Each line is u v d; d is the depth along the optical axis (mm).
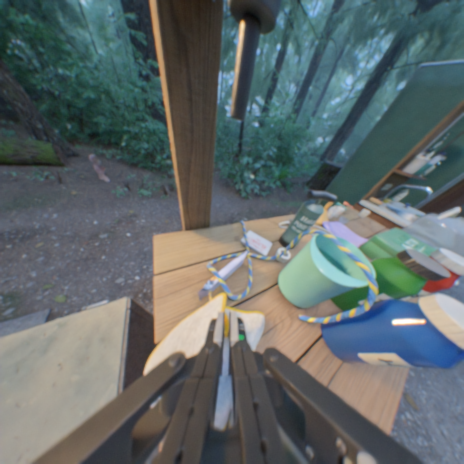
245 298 297
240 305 282
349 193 1957
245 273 345
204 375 57
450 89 1164
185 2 153
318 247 294
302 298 268
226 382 186
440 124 682
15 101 1527
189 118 227
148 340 613
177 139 240
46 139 1791
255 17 77
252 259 386
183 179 297
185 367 64
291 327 273
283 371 60
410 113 1368
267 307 292
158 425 54
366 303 189
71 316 435
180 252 346
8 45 2018
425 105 1285
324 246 288
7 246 939
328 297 238
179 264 320
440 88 1204
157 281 279
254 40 82
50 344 382
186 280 295
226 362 134
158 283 277
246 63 88
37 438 284
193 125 236
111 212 1409
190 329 145
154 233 1331
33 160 1638
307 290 248
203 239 399
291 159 4488
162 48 168
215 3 162
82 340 402
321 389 53
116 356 394
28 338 381
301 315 297
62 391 332
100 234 1185
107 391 347
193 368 65
